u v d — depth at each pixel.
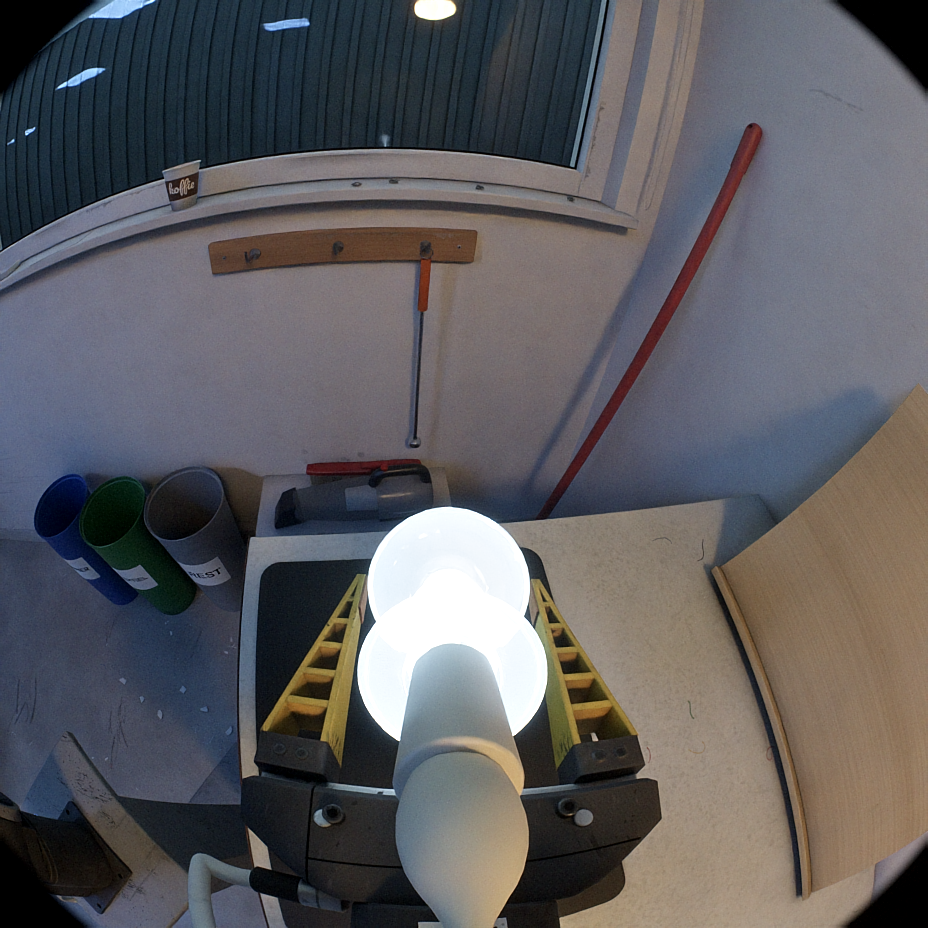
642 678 0.330
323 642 0.149
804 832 0.180
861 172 0.229
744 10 0.217
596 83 0.525
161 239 0.542
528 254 0.730
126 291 0.586
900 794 0.109
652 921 0.159
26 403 0.651
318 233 0.614
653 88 0.472
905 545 0.226
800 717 0.264
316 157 0.566
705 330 0.622
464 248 0.687
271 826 0.075
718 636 0.361
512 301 0.804
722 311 0.573
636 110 0.517
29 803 0.094
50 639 0.809
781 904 0.125
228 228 0.574
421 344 0.786
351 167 0.597
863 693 0.215
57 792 0.126
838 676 0.248
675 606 0.384
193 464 0.956
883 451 0.267
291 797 0.085
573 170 0.658
